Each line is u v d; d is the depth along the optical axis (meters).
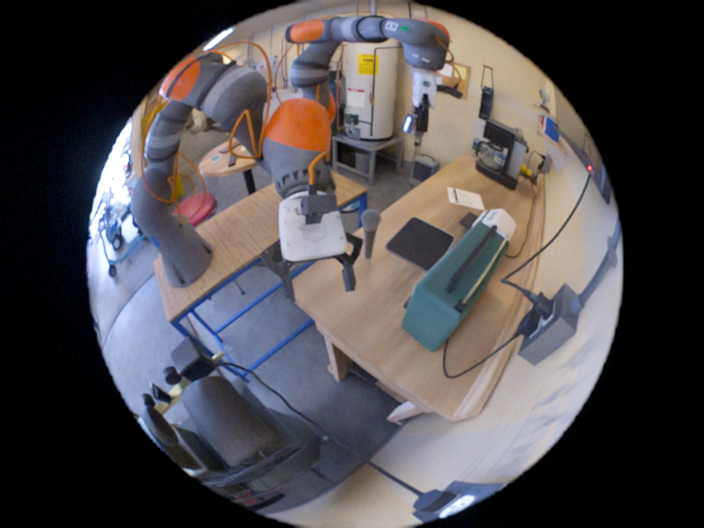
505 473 0.098
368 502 0.313
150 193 0.450
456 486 0.122
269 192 1.075
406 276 0.668
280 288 1.733
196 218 1.126
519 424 0.183
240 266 0.785
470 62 1.371
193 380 0.410
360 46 1.478
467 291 0.420
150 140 0.333
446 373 0.482
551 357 0.227
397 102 2.326
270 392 1.240
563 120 0.260
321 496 0.685
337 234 0.381
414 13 1.068
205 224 0.934
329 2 1.037
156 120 0.305
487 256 0.478
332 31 0.383
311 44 0.524
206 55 0.224
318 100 0.697
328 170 0.393
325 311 0.594
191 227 0.700
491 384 0.371
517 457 0.113
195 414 0.297
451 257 0.473
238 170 1.120
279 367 1.353
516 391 0.274
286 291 0.359
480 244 0.441
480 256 0.478
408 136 2.561
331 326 0.568
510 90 1.312
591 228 0.231
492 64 1.199
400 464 0.478
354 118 2.105
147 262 1.856
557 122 0.366
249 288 1.722
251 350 1.410
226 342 1.427
